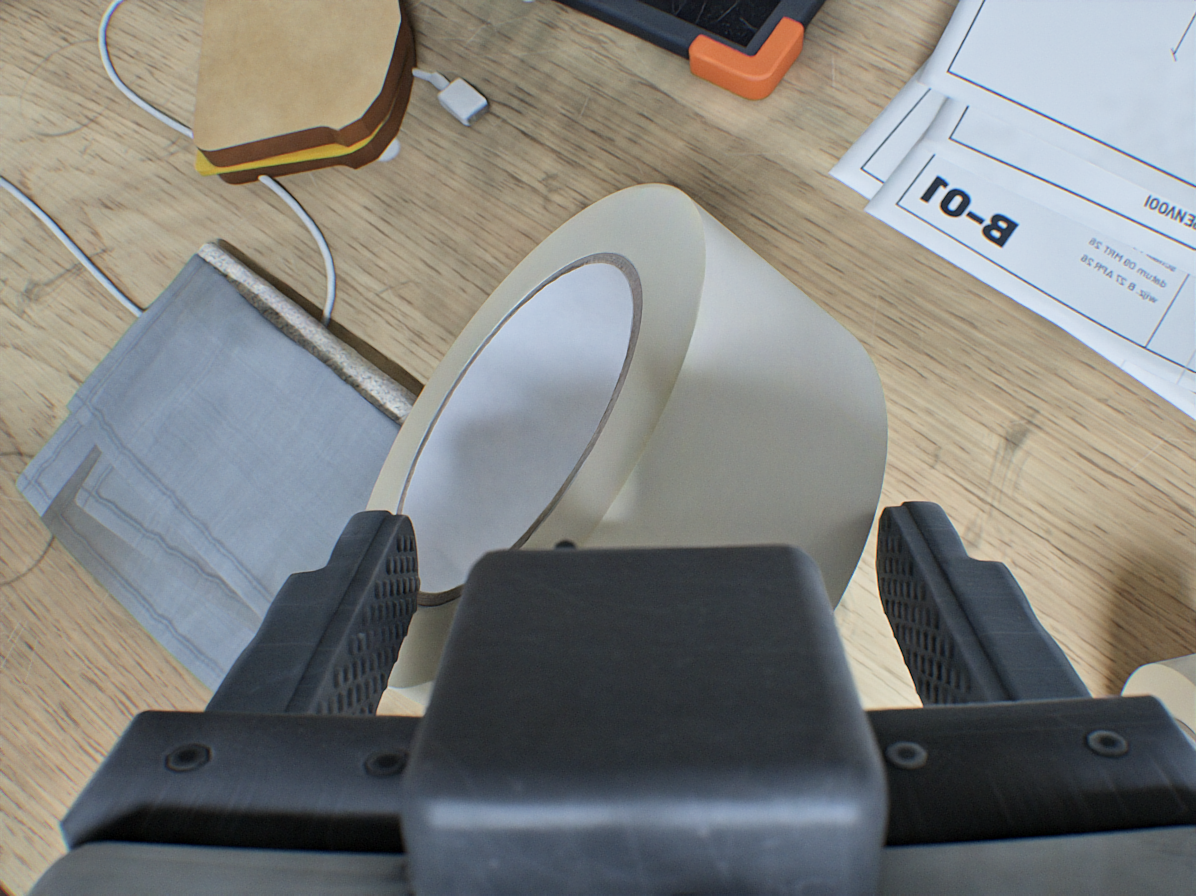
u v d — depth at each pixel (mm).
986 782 94
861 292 431
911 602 168
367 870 85
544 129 472
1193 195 393
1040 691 128
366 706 157
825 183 449
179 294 446
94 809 92
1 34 532
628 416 172
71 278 473
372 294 453
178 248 471
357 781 97
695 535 169
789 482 178
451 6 502
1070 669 133
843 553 184
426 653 185
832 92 464
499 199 462
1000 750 99
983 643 141
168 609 403
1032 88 428
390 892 82
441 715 71
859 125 457
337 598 156
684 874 65
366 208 467
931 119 455
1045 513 394
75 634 416
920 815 91
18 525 434
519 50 488
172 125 492
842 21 477
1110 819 89
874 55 469
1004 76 434
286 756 100
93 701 406
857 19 476
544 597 86
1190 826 89
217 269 448
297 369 410
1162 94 402
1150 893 79
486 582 89
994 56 436
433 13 501
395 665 192
